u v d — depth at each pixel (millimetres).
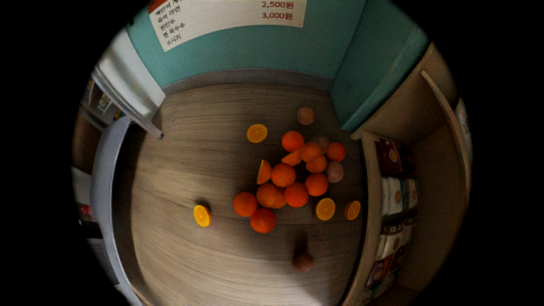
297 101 516
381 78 181
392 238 200
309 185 342
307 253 293
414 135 277
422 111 146
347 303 153
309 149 371
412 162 280
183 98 530
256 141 403
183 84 503
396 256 194
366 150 355
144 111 398
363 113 345
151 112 463
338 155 366
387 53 112
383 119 287
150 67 283
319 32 250
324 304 219
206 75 479
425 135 228
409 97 146
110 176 143
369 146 359
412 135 285
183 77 463
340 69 399
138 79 248
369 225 274
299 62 425
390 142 303
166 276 220
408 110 189
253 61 437
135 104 306
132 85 224
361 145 429
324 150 379
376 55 158
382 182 310
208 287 248
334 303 213
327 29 224
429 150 210
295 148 377
